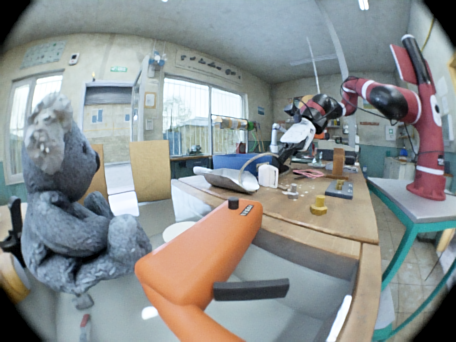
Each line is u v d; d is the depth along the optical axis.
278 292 0.080
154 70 2.036
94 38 1.121
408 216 0.148
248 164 0.475
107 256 0.102
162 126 2.443
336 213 0.231
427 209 0.109
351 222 0.188
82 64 1.160
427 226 0.087
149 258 0.093
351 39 1.392
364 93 0.388
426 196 0.147
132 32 1.516
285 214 0.258
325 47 1.963
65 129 0.077
